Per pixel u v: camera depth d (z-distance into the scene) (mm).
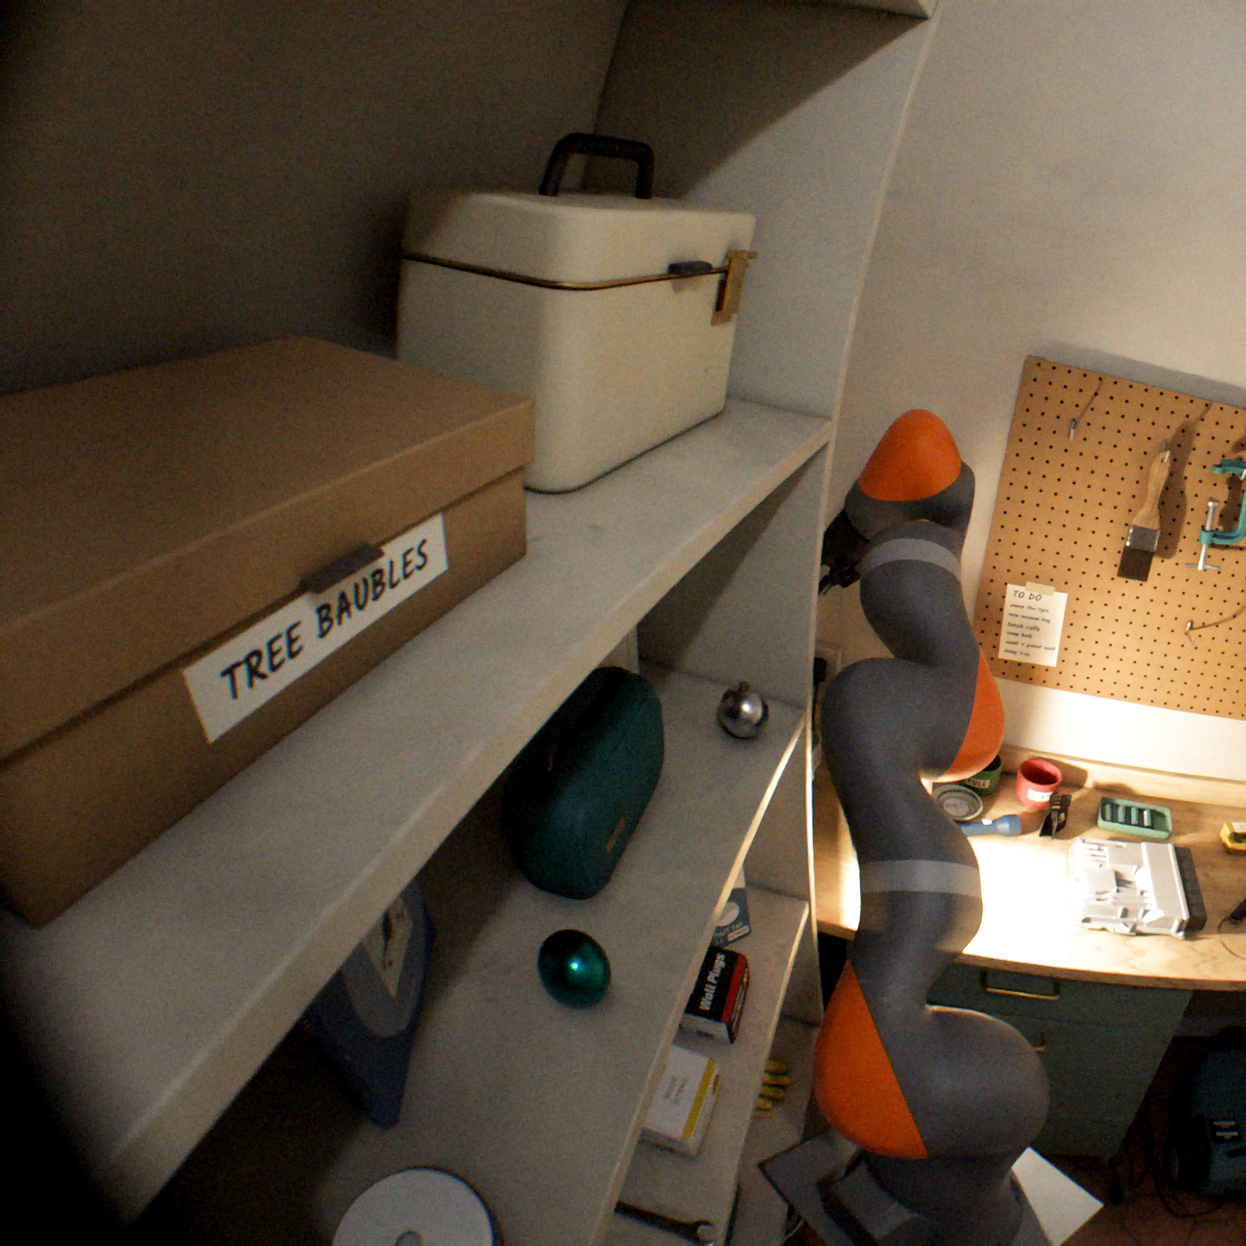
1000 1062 591
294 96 209
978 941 1037
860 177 653
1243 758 1573
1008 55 1111
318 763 139
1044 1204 730
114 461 94
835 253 669
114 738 68
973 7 1073
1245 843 1437
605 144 424
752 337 675
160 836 78
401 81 294
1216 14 1146
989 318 1237
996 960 1022
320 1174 136
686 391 540
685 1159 457
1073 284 1246
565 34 462
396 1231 133
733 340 614
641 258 415
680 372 521
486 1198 189
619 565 350
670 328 486
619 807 466
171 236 154
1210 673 1472
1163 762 1544
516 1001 314
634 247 402
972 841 1252
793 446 614
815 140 632
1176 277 1272
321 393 203
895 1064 541
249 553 120
